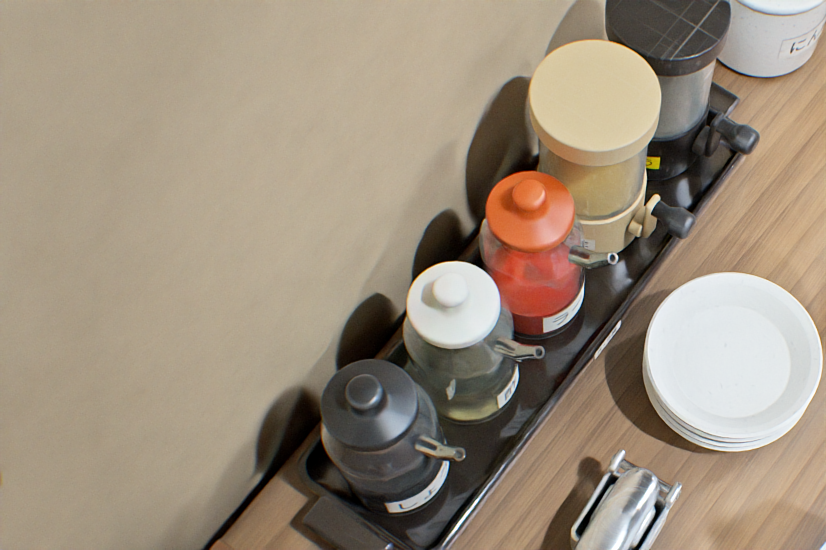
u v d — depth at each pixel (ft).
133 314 1.415
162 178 1.314
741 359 2.015
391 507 1.877
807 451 2.069
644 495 1.881
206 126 1.331
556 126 1.786
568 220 1.808
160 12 1.160
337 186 1.681
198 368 1.627
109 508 1.631
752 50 2.262
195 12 1.205
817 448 2.072
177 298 1.480
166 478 1.729
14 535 1.461
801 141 2.305
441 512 1.952
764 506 2.024
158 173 1.302
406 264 2.064
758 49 2.256
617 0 1.883
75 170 1.182
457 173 2.034
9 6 0.995
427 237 2.078
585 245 2.076
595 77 1.825
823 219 2.245
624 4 1.882
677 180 2.228
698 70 1.900
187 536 1.907
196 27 1.220
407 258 2.053
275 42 1.355
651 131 1.822
